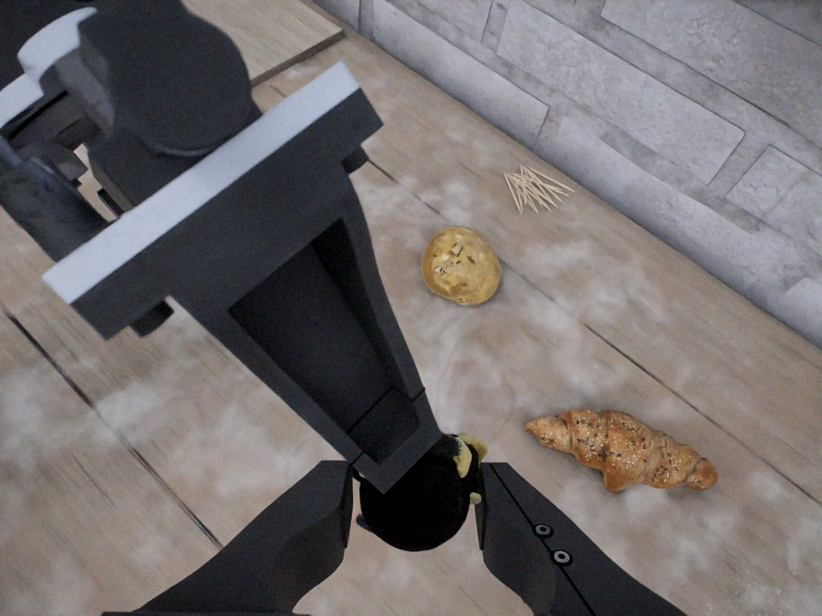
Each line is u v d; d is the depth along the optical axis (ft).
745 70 1.763
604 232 2.248
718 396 1.935
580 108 2.219
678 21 1.806
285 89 2.435
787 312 2.139
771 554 1.685
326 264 0.352
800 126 1.752
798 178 1.842
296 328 0.354
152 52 0.183
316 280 0.355
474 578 1.551
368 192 2.201
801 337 2.106
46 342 1.737
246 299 0.337
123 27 0.179
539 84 2.276
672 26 1.826
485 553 0.564
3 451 1.566
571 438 1.689
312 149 0.261
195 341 1.800
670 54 1.879
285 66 2.481
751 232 2.058
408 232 2.126
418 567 1.548
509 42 2.242
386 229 2.120
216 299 0.253
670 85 1.947
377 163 2.284
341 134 0.266
